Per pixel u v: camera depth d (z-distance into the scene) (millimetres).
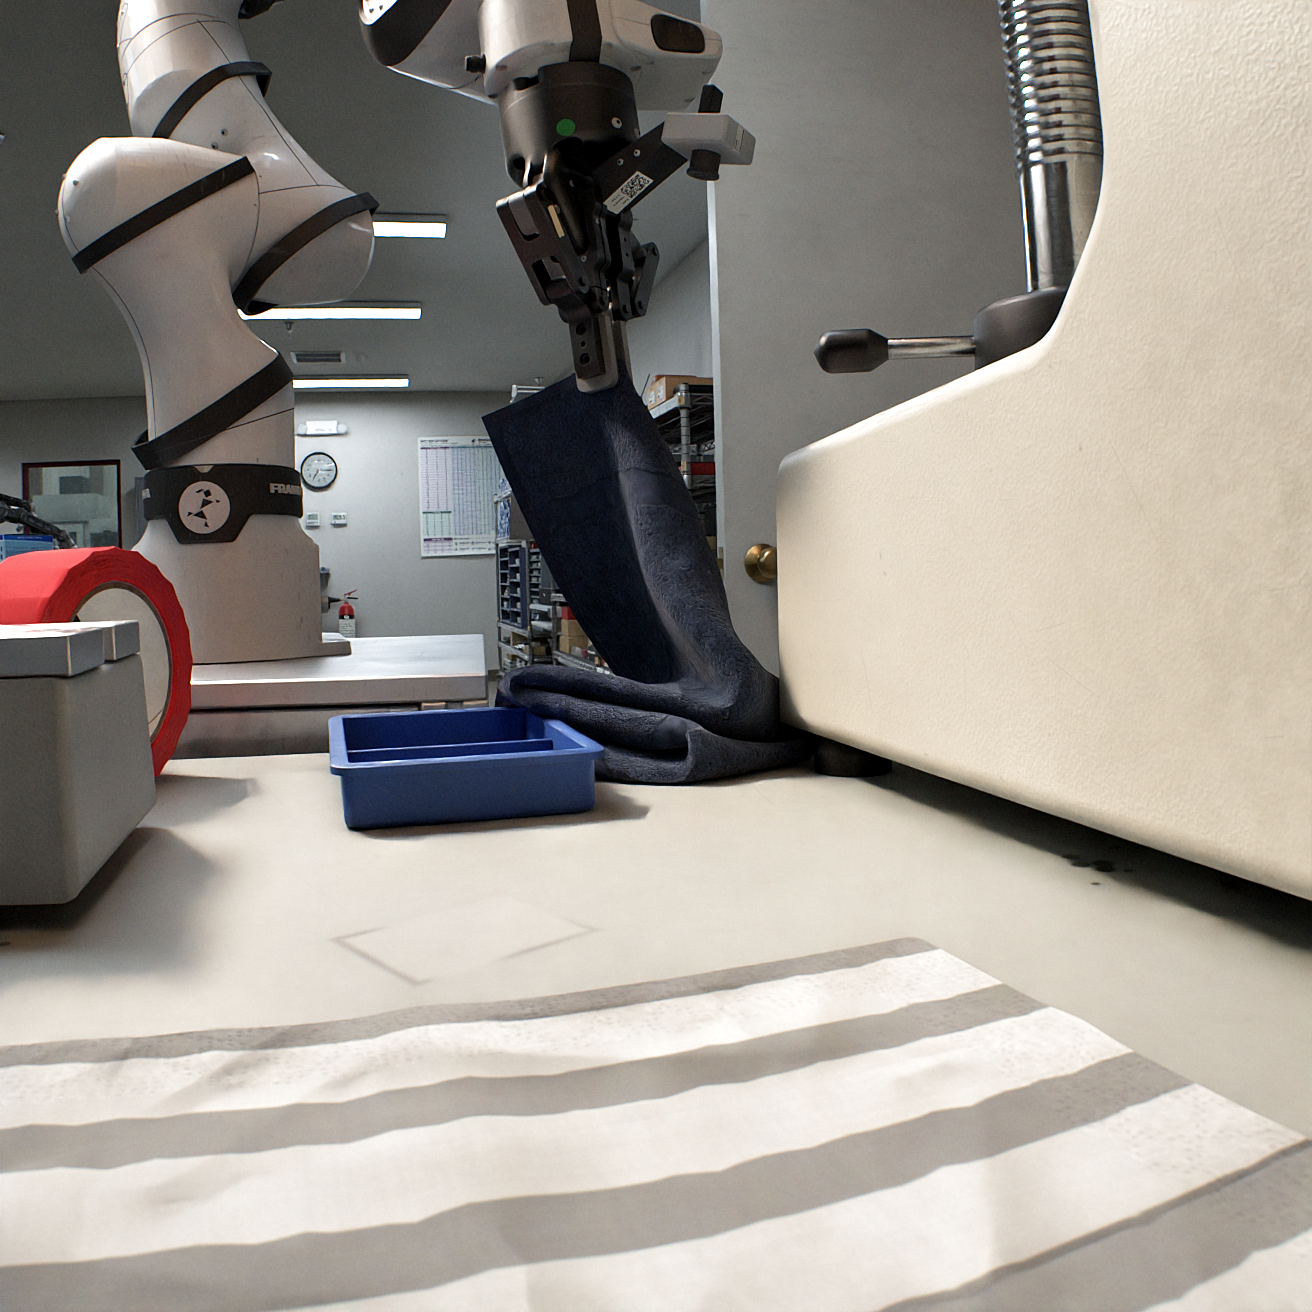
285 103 3170
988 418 324
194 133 758
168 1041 198
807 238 1801
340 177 3881
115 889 305
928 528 365
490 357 7596
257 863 340
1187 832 244
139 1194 140
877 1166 154
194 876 323
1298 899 263
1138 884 291
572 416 560
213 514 709
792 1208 144
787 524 487
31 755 267
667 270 5440
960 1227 135
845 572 430
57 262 4569
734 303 1776
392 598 8935
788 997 225
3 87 2789
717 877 322
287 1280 124
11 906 283
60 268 4667
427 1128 165
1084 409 278
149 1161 151
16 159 3333
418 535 8968
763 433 1800
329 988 234
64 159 3396
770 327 1793
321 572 8544
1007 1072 182
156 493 715
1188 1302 112
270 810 421
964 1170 150
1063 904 279
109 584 443
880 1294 121
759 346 1790
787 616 492
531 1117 172
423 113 3345
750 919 282
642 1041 205
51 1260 123
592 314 533
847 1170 153
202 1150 156
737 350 1781
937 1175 149
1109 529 271
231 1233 134
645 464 529
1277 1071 171
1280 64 197
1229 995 207
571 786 411
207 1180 145
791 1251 133
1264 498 217
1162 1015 201
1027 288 419
